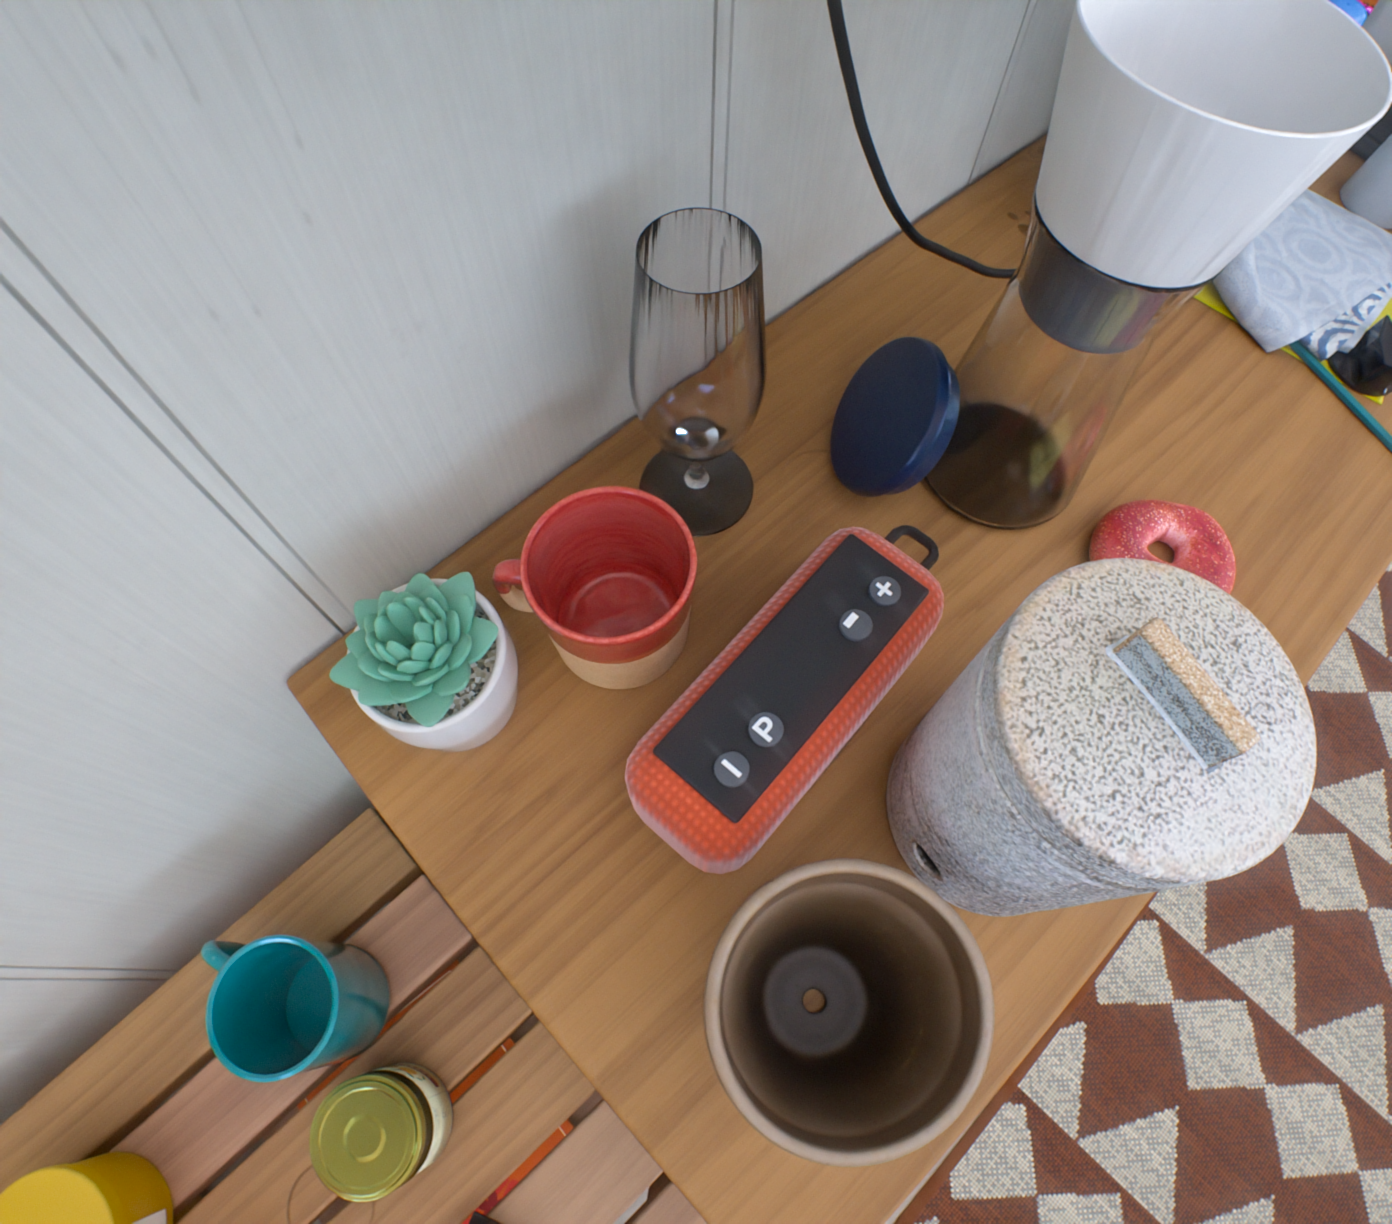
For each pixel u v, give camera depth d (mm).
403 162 287
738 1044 313
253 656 423
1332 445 528
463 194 316
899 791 396
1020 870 299
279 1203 474
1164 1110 911
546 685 450
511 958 391
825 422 526
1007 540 492
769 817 352
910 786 375
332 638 464
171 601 354
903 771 392
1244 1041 942
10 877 395
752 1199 350
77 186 216
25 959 452
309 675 450
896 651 380
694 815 345
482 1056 514
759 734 351
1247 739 235
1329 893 1015
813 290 583
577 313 420
